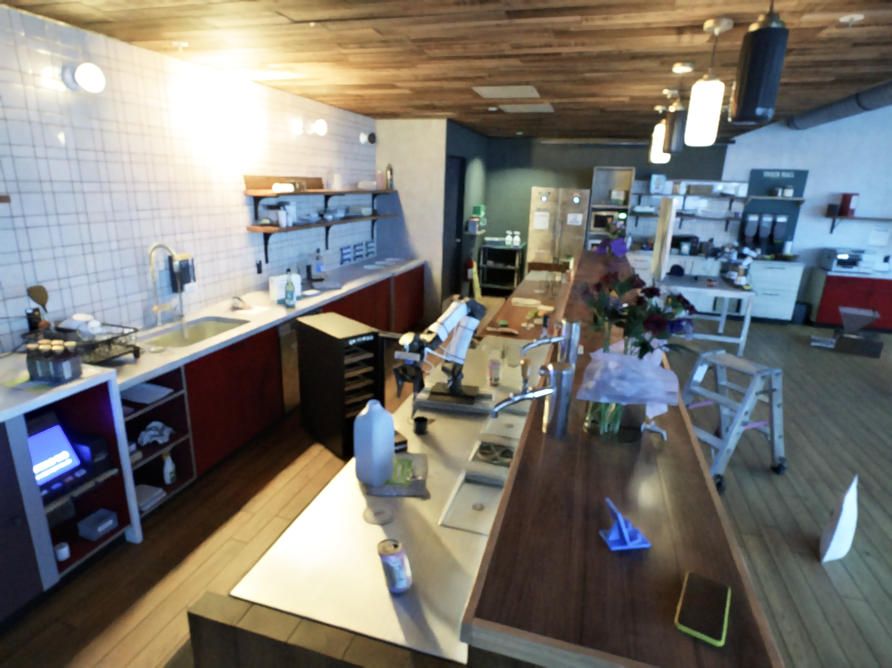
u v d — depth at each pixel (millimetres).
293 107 4566
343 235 5743
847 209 6958
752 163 7349
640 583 980
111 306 3040
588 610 914
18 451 1993
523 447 1474
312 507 1474
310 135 4879
